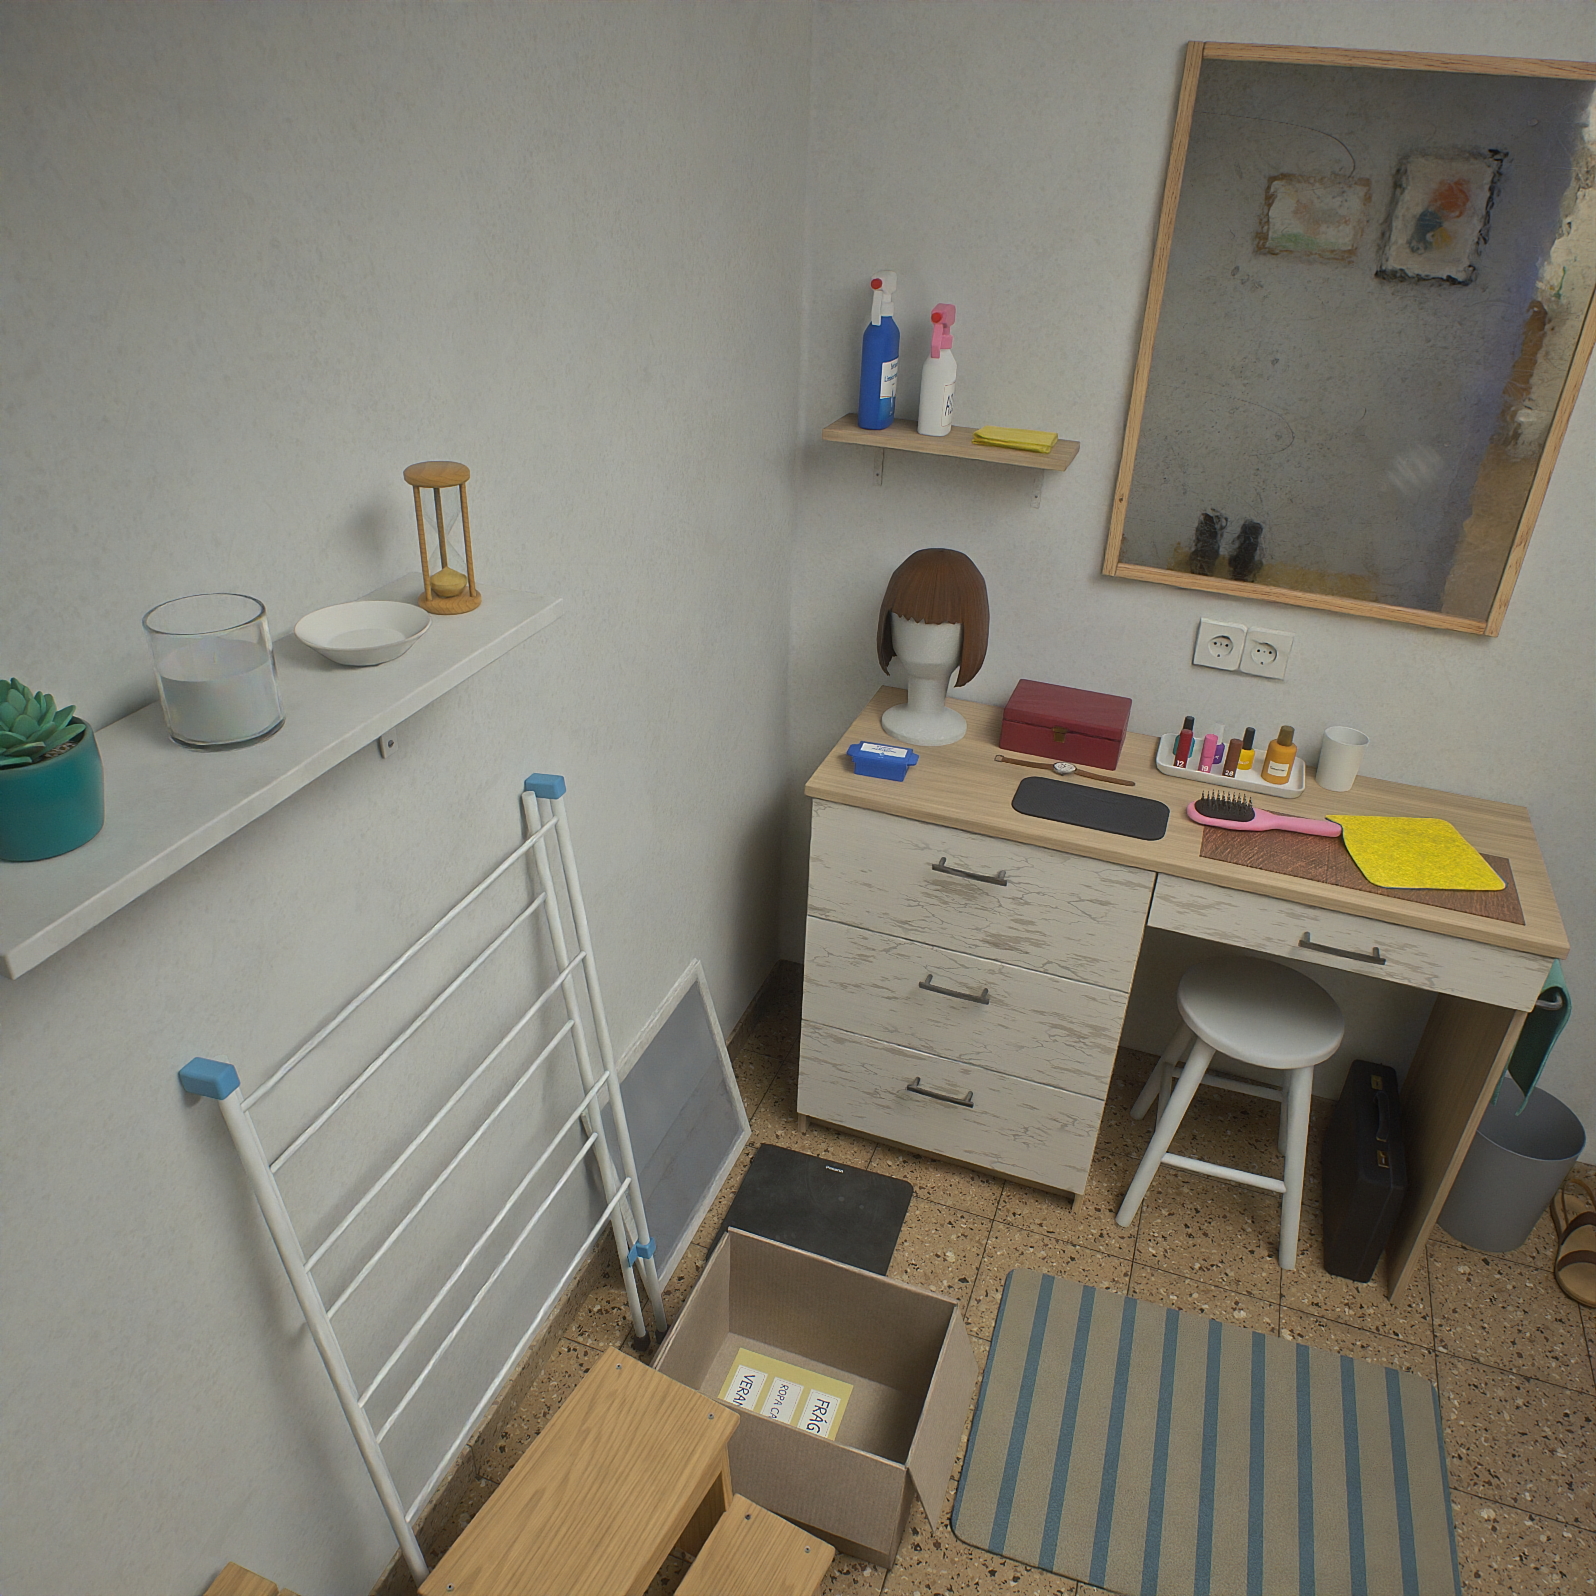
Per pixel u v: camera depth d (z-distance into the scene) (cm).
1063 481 202.6
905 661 204.3
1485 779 200.9
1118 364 191.2
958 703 224.6
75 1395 98.7
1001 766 203.9
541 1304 186.6
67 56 74.6
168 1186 104.5
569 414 140.9
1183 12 166.7
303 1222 124.2
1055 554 208.7
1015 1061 207.8
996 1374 191.3
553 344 134.6
